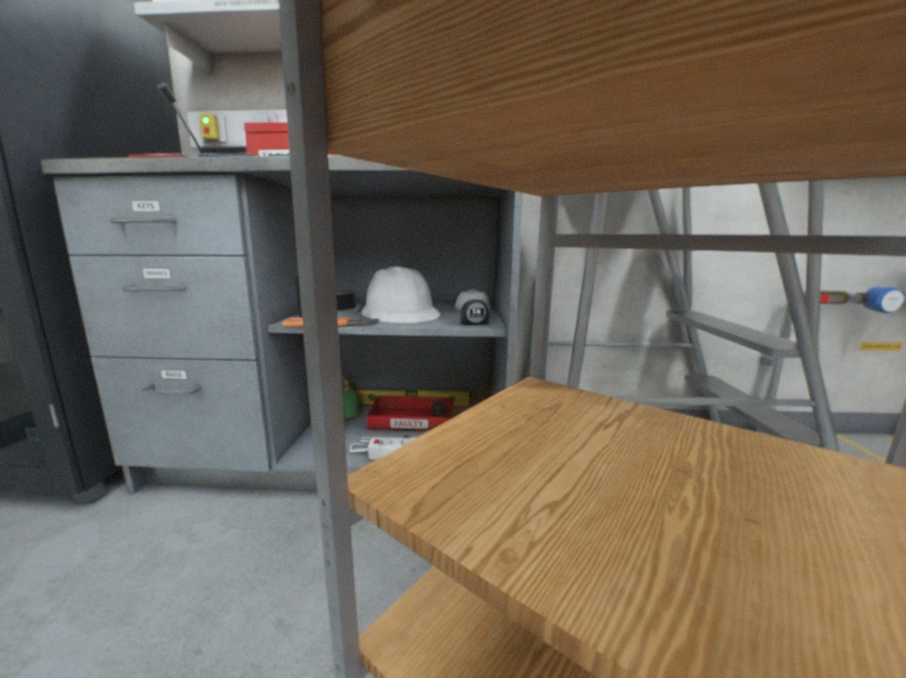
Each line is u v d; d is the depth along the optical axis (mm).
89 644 683
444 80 233
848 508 364
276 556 894
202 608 761
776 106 206
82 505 1048
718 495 385
